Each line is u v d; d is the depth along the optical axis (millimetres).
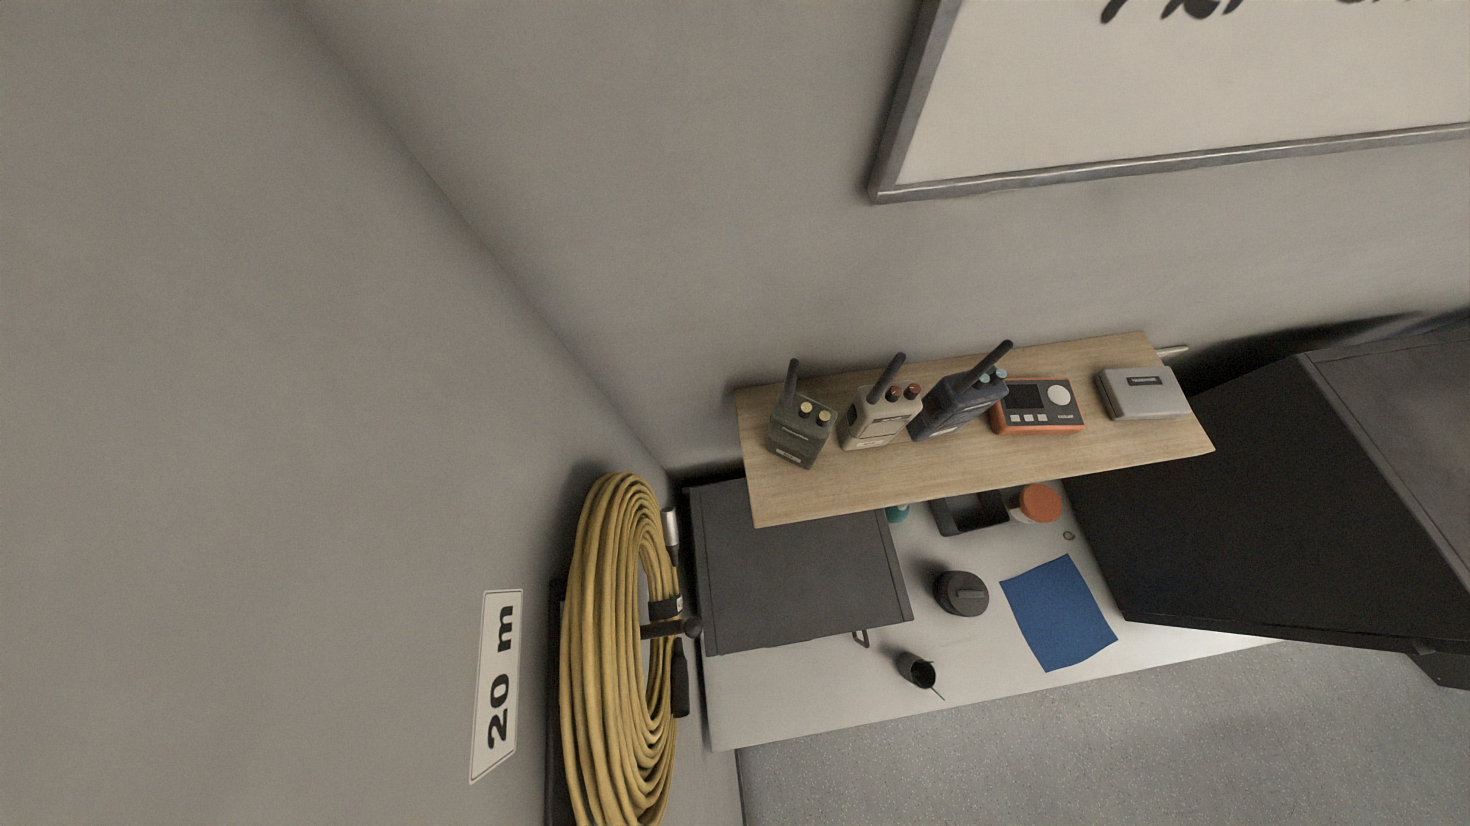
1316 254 437
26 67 85
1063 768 1408
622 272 306
